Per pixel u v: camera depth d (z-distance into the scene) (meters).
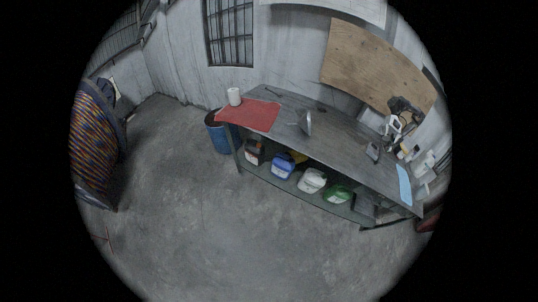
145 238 0.610
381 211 0.772
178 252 0.654
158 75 2.312
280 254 0.765
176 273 0.463
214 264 0.656
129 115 2.552
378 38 0.191
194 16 0.634
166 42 1.038
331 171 1.098
